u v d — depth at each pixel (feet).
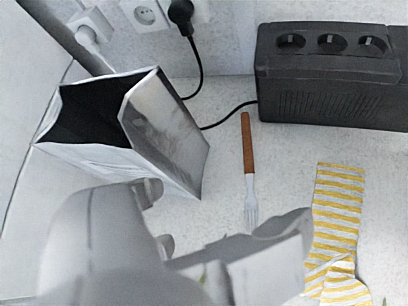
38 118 1.197
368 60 0.698
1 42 0.894
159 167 0.750
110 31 1.240
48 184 1.309
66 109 0.851
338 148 1.070
